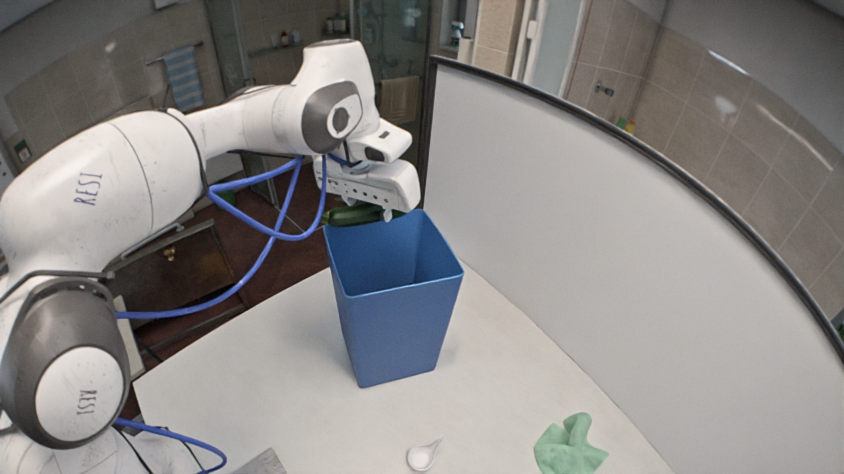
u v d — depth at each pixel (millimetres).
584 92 867
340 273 857
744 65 469
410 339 792
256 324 1049
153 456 360
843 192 391
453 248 1192
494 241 1009
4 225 125
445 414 915
